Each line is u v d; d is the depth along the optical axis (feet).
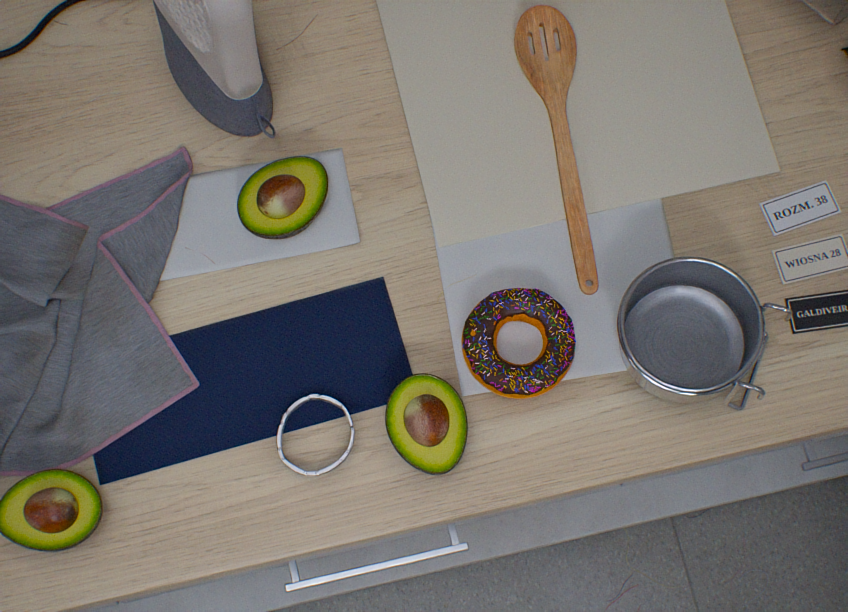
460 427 4.409
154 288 4.640
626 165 4.769
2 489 4.499
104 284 4.630
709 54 4.876
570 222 4.683
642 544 7.058
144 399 4.565
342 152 4.796
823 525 7.078
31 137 4.818
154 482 4.502
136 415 4.551
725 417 4.548
